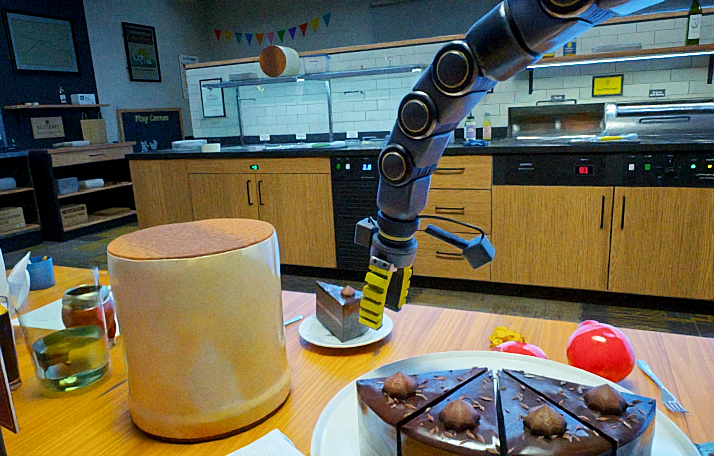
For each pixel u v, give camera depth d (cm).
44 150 501.6
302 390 76.4
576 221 278.7
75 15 576.8
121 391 79.0
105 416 72.5
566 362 80.1
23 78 527.7
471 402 38.5
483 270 306.6
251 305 65.2
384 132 391.6
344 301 88.7
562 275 288.4
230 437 66.2
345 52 392.0
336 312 90.2
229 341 64.0
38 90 542.6
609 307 287.1
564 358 81.4
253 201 364.2
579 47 326.4
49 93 553.8
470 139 302.3
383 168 52.3
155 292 60.9
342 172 330.3
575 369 55.8
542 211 284.8
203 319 62.1
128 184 594.9
